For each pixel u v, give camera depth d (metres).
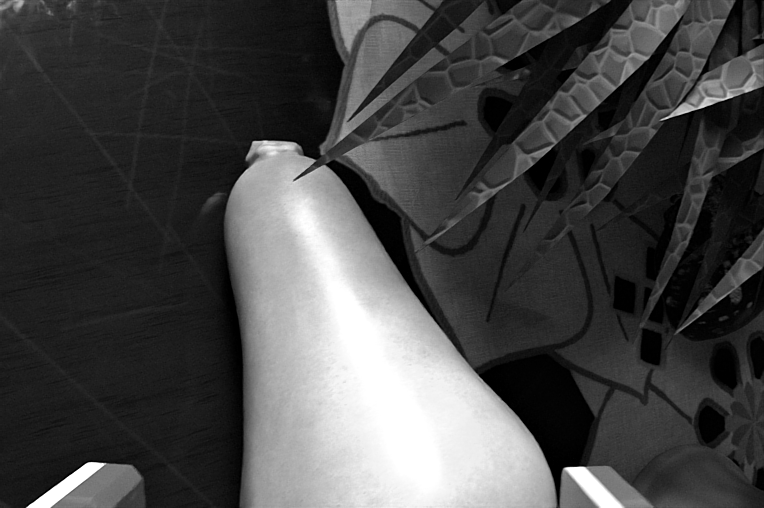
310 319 0.167
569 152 0.170
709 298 0.148
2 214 0.179
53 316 0.180
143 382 0.186
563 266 0.253
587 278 0.257
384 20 0.240
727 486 0.240
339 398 0.156
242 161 0.210
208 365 0.195
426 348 0.167
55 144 0.188
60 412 0.176
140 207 0.195
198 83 0.209
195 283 0.198
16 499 0.167
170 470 0.185
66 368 0.179
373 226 0.224
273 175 0.185
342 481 0.146
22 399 0.172
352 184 0.224
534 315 0.243
